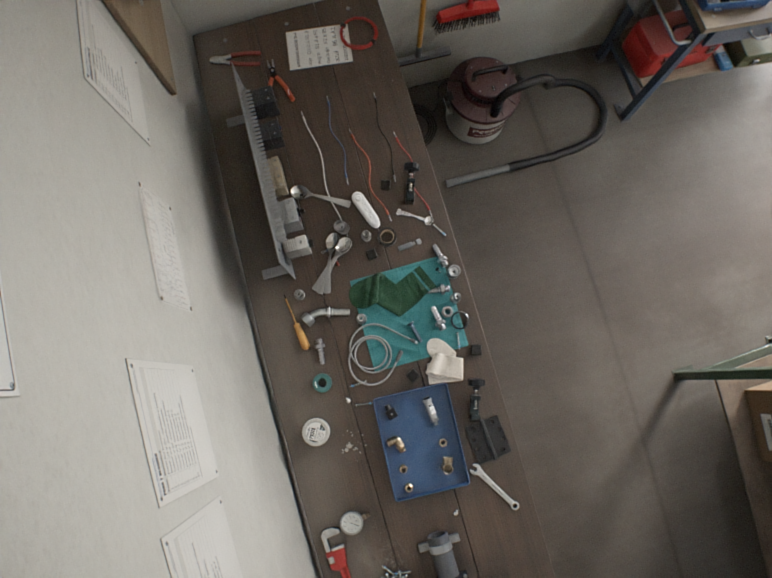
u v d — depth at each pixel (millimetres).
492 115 2336
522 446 2405
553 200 2598
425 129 2651
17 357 512
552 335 2490
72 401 591
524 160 2592
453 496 1557
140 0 1110
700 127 2676
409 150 1732
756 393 2157
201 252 1323
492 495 1558
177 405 897
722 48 2477
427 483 1560
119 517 614
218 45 1791
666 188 2617
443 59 2508
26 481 470
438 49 2329
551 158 2596
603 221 2584
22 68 652
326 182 1711
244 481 1145
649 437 2415
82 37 872
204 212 1457
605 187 2613
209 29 1857
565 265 2545
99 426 635
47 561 460
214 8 1762
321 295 1652
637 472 2388
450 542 1481
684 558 2321
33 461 490
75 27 856
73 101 792
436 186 1713
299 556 1407
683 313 2513
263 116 1640
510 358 2470
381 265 1669
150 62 1243
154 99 1242
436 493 1558
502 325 2495
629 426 2423
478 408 1589
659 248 2565
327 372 1613
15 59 638
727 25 1836
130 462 684
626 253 2558
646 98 2448
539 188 2607
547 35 2527
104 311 734
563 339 2487
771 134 2679
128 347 780
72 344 626
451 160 2625
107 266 781
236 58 1782
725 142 2665
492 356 2471
